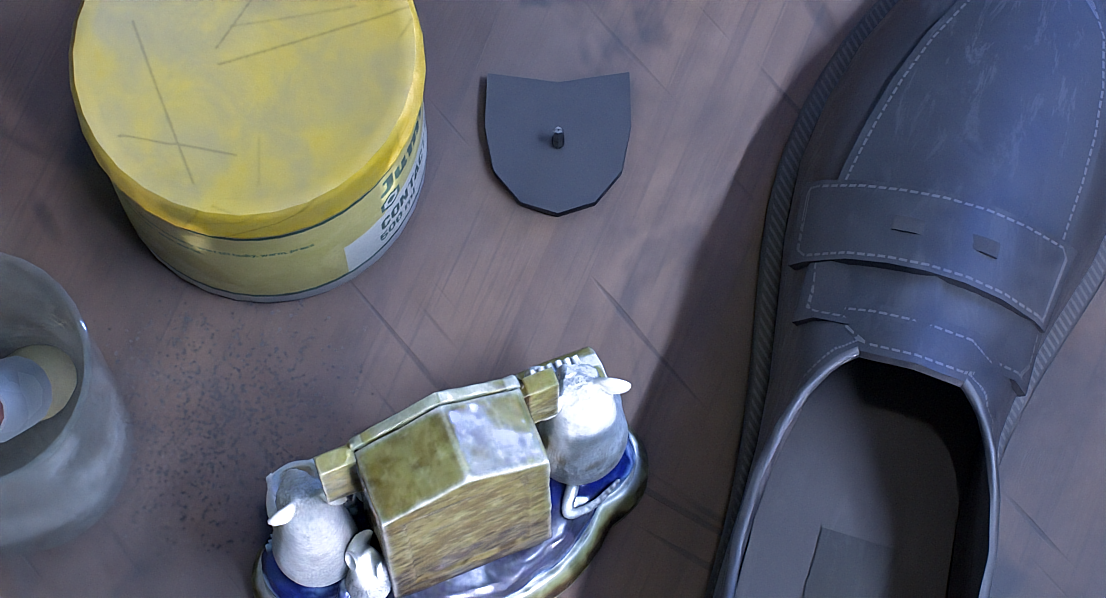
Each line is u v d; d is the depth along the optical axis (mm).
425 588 791
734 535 750
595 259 849
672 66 867
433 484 695
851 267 773
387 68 775
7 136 859
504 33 870
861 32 857
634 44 869
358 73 775
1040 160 789
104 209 853
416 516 704
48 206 853
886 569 792
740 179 856
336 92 773
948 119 793
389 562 742
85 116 770
